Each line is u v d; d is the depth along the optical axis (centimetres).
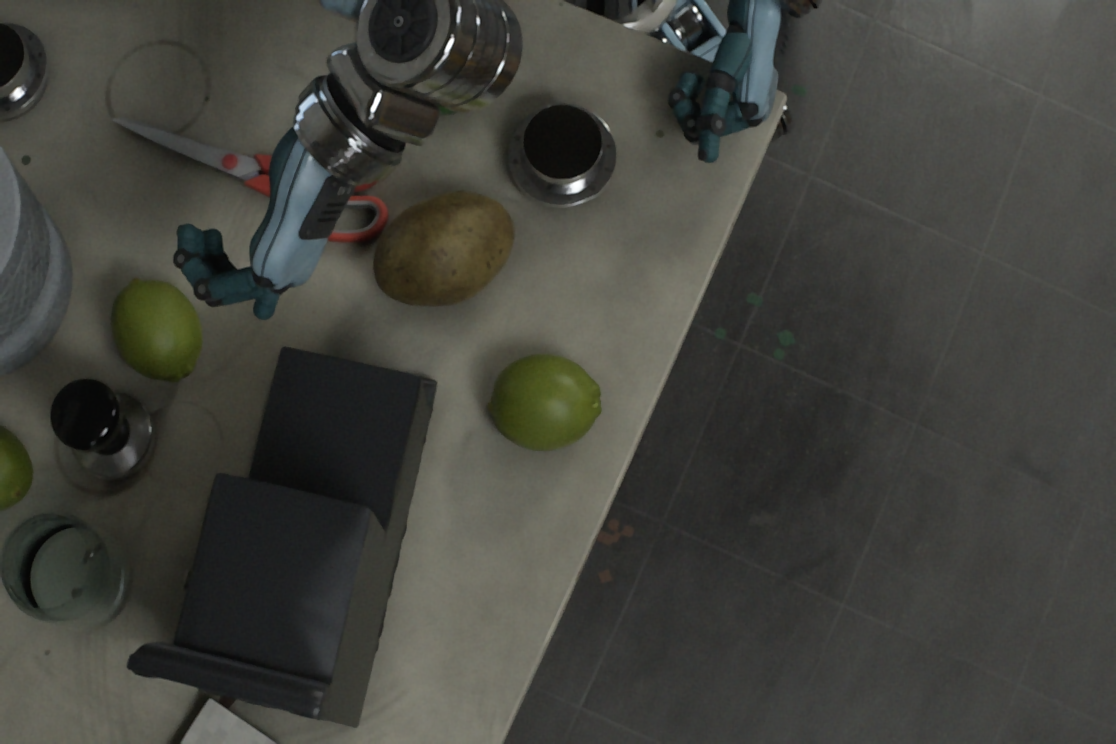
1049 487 190.0
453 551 113.0
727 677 188.7
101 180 119.8
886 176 198.4
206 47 121.2
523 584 112.2
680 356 196.0
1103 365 192.2
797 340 195.4
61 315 117.1
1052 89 199.1
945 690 186.5
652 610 190.7
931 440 192.0
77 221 119.3
